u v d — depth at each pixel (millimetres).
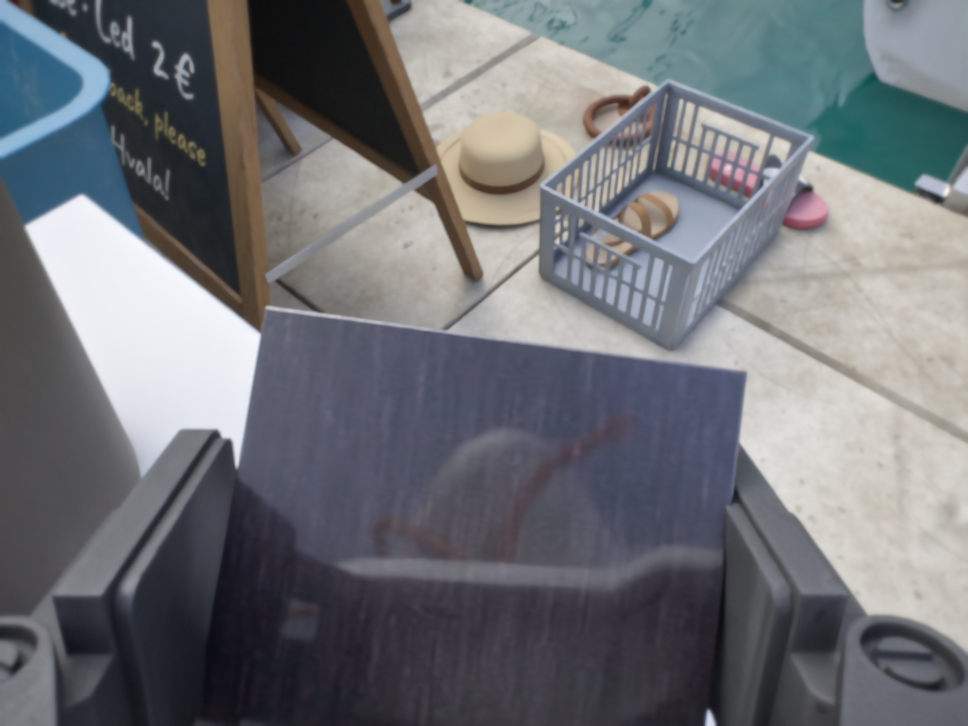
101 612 78
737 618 94
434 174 1157
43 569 278
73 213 476
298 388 106
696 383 100
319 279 1448
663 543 99
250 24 1266
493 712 99
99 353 404
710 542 98
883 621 81
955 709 70
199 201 1044
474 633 100
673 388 100
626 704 97
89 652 80
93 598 78
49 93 710
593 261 1292
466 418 103
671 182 1577
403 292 1419
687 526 98
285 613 103
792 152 1358
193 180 1028
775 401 1238
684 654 97
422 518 102
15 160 585
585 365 102
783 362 1287
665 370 101
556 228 1514
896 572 1055
